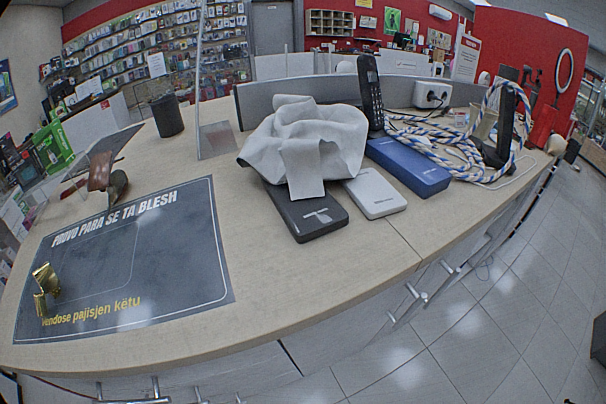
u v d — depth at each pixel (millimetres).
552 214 1493
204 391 349
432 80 609
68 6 1094
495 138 486
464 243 391
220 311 178
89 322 140
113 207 287
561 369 501
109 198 276
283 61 2726
